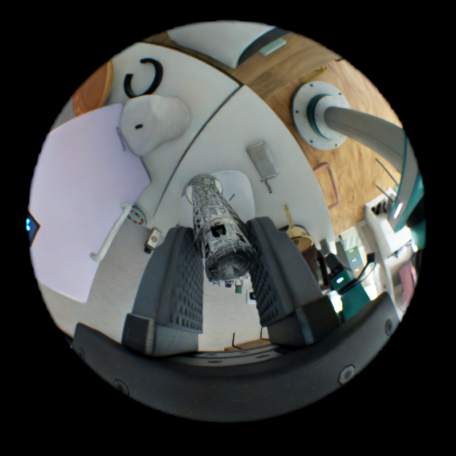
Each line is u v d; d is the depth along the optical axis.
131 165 0.147
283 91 0.411
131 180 0.155
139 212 0.285
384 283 0.459
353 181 0.750
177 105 0.094
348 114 0.208
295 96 0.396
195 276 0.054
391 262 0.466
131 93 0.071
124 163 0.131
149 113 0.072
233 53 0.060
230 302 0.502
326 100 0.294
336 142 0.532
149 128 0.086
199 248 0.051
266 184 0.194
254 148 0.146
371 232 0.902
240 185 0.175
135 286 0.284
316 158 0.729
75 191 0.059
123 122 0.070
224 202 0.066
